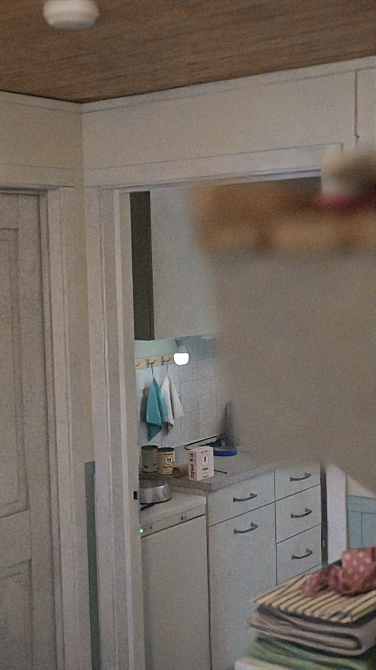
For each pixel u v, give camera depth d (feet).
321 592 7.608
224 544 13.330
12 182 9.761
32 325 10.426
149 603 12.038
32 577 10.513
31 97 9.938
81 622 10.694
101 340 10.592
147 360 14.967
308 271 1.681
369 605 7.154
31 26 7.136
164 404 15.012
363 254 1.616
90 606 10.872
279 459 1.745
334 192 1.975
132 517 10.867
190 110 9.707
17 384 10.334
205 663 12.990
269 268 1.728
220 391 16.545
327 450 1.685
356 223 1.682
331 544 9.059
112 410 10.679
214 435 16.432
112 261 10.624
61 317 10.433
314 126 8.890
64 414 10.514
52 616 10.760
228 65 8.780
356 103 8.624
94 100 10.411
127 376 10.746
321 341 1.676
